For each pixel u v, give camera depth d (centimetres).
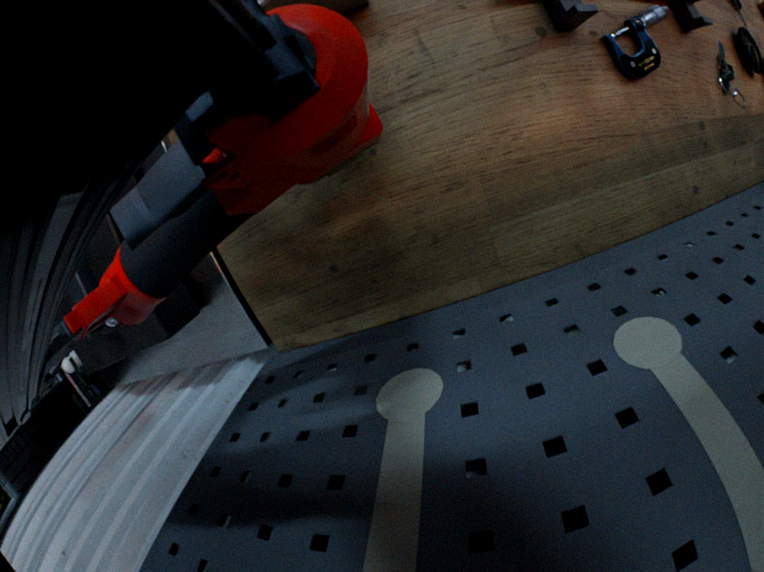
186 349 45.4
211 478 15.4
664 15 10.4
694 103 15.0
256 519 11.5
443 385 17.2
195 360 46.3
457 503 9.8
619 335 13.5
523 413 12.7
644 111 17.5
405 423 15.5
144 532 14.5
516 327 19.1
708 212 17.1
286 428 18.7
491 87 19.7
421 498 10.7
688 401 7.5
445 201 24.3
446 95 20.5
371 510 10.8
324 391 21.5
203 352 44.8
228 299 38.9
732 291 9.6
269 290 30.1
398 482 11.9
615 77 16.8
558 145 20.8
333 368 35.8
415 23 18.0
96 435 38.5
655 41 13.4
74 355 49.8
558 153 21.1
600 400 10.9
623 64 15.2
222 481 14.9
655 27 12.5
